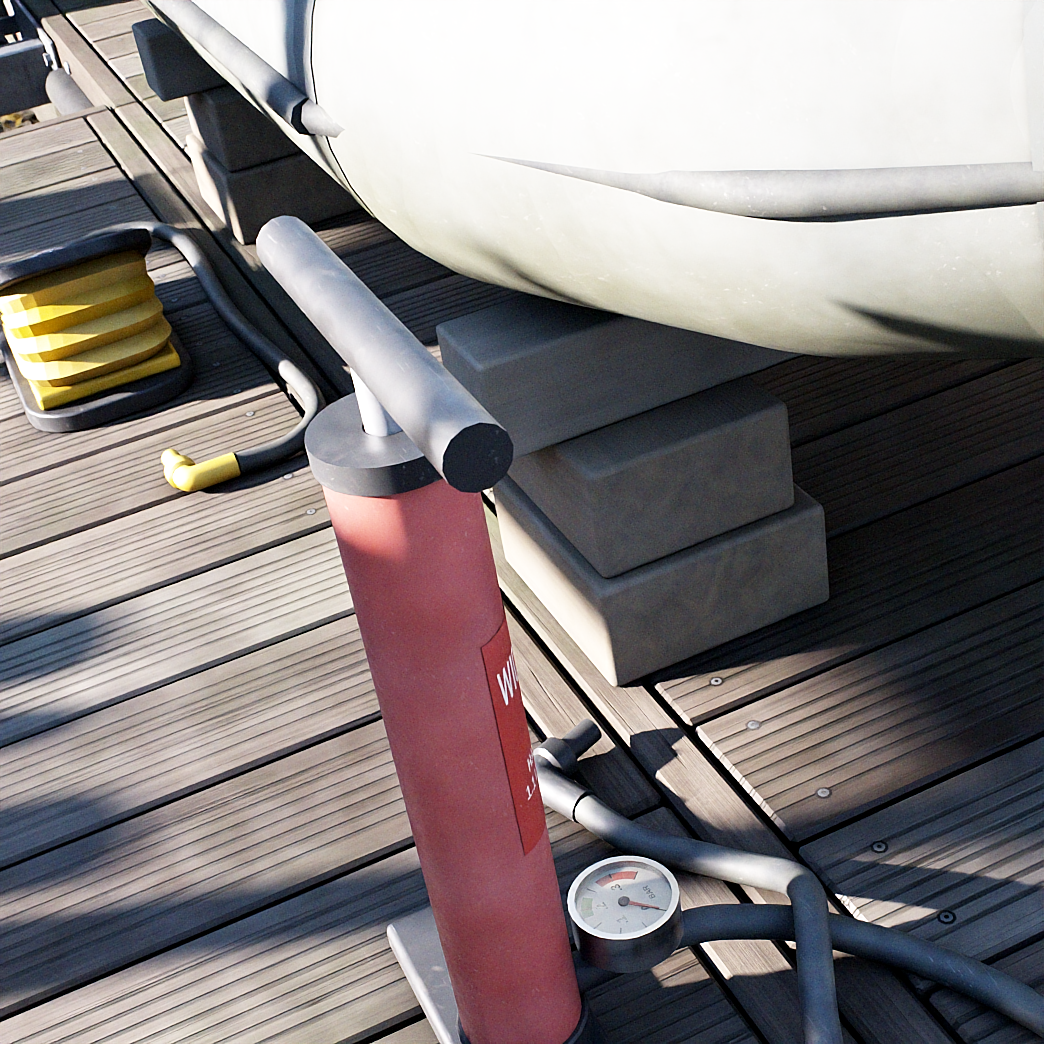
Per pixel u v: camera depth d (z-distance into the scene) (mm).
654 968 1053
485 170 1014
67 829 1251
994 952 1025
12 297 1760
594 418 1242
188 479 1626
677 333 1238
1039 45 764
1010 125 785
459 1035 970
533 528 1340
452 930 899
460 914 886
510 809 851
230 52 1285
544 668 1327
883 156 819
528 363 1197
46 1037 1082
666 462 1219
